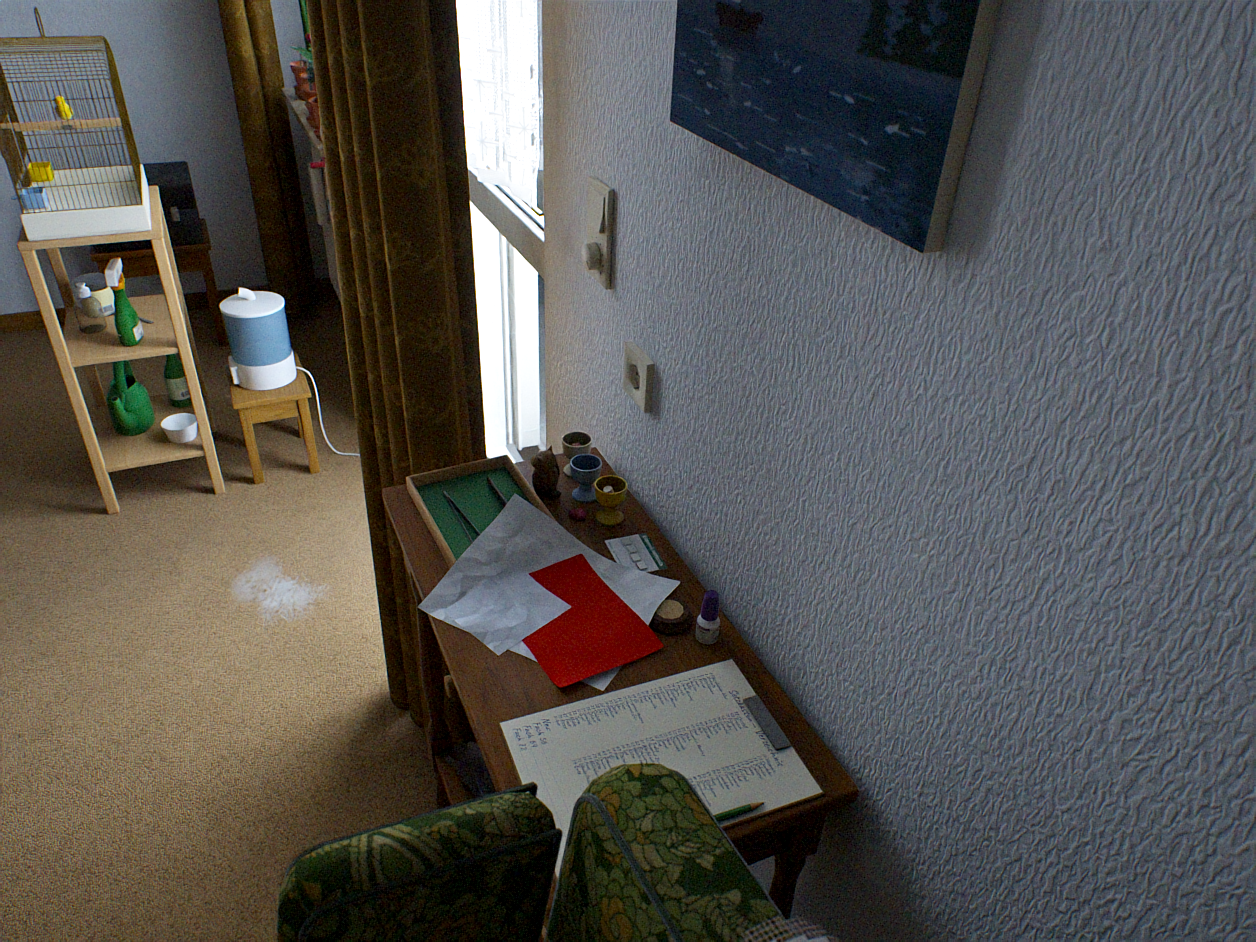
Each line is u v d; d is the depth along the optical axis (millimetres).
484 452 1553
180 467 2786
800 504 1025
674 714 1066
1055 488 690
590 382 1565
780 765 1012
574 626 1184
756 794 979
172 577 2370
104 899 1646
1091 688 696
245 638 2200
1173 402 588
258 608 2288
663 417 1318
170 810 1802
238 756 1915
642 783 664
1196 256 555
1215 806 618
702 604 1149
